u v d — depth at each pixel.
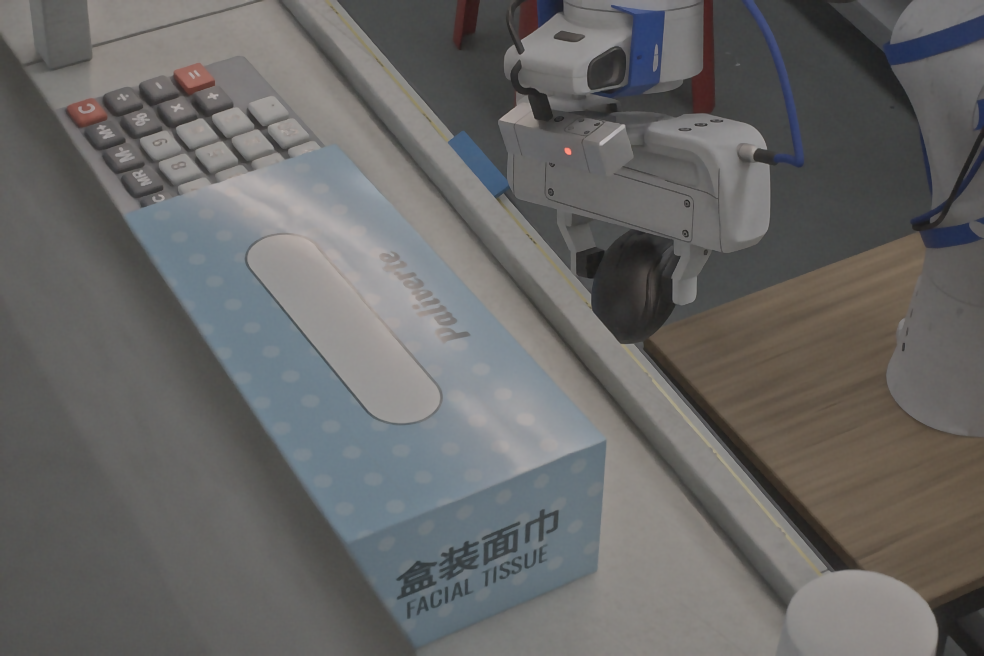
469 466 0.934
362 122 1.220
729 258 3.495
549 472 0.940
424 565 0.933
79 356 0.348
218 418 0.392
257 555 0.344
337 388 0.966
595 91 1.521
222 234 1.037
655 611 0.979
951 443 2.222
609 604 0.981
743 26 3.933
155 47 1.267
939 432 2.233
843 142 3.704
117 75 1.248
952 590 2.088
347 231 1.039
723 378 2.284
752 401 2.261
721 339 2.325
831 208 3.584
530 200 1.660
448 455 0.938
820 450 2.214
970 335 2.173
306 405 0.958
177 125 1.192
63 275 0.380
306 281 1.015
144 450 0.338
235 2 1.299
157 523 0.314
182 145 1.182
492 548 0.948
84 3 1.234
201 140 1.179
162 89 1.209
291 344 0.985
